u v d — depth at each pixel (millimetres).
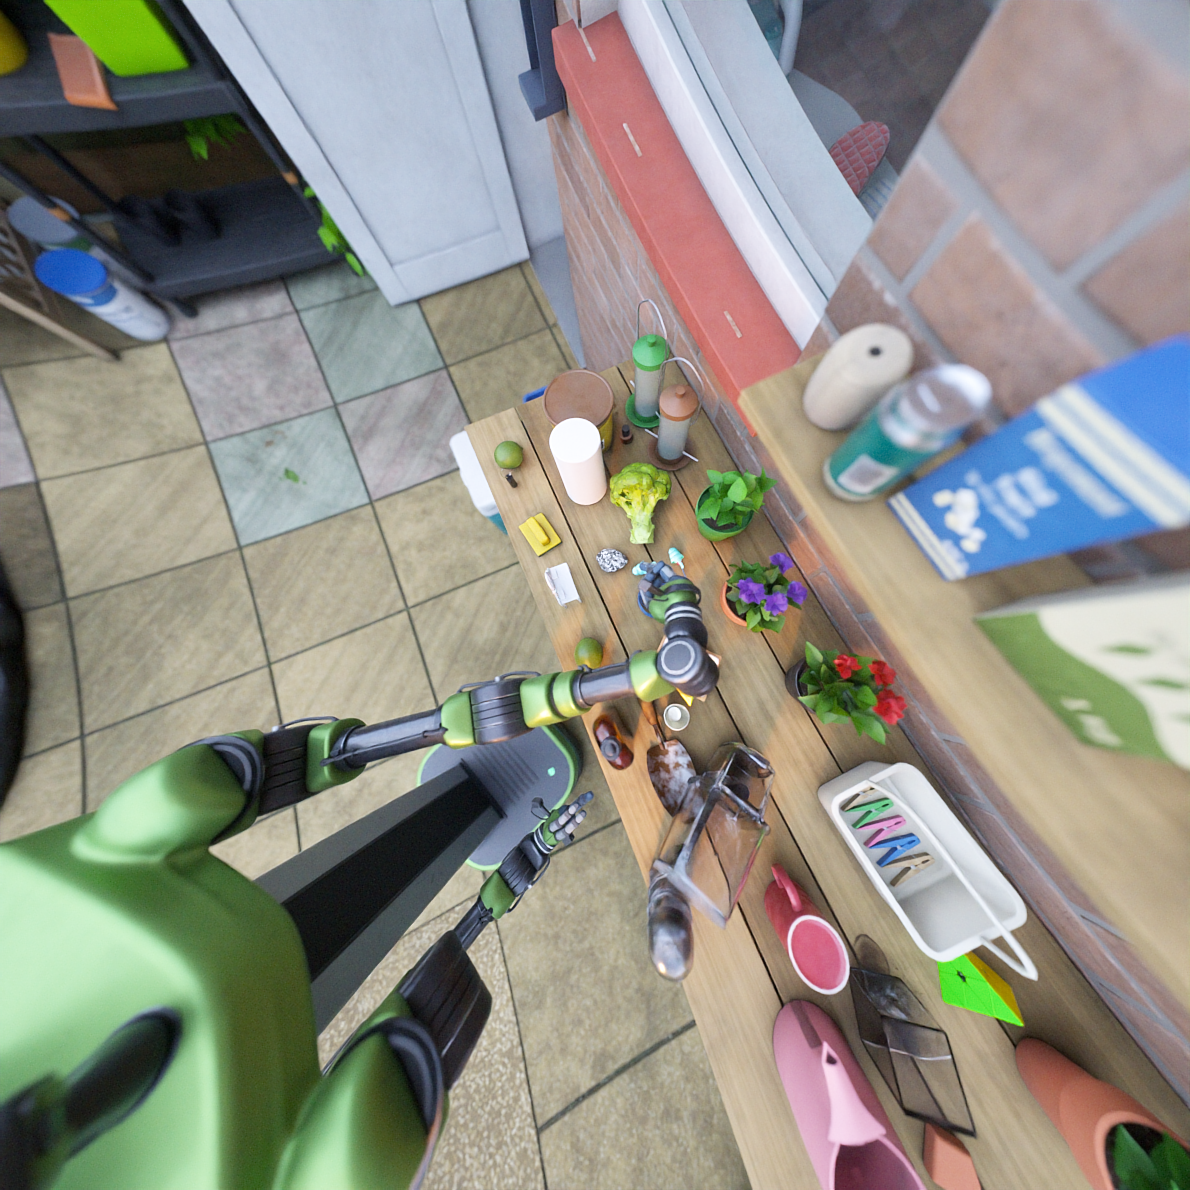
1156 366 264
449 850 1032
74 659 1814
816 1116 559
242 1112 445
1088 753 359
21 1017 464
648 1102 1373
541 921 1483
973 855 640
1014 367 379
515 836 1318
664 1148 1354
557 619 835
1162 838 346
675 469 895
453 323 2170
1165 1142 553
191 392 2115
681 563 828
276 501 1957
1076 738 362
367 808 1604
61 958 472
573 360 2081
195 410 2097
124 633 1829
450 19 1579
